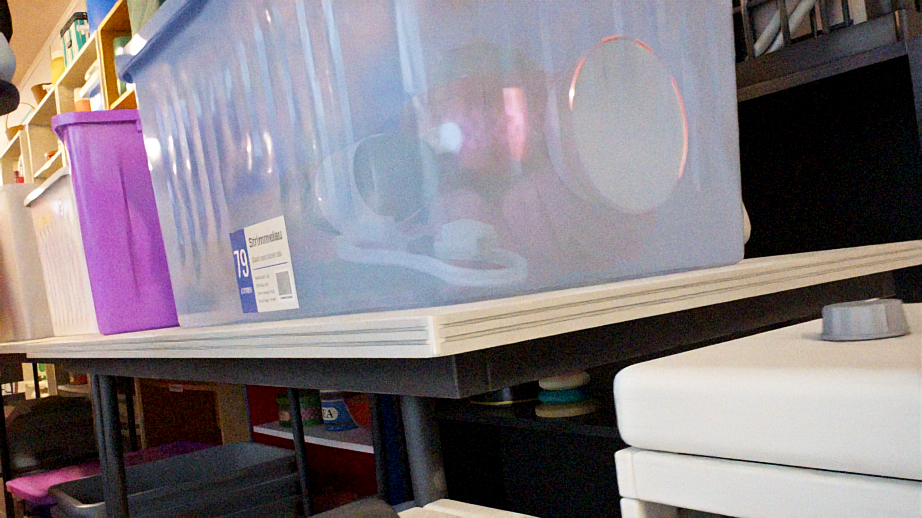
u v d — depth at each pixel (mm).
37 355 1272
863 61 912
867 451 321
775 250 1312
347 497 2318
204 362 808
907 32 880
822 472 344
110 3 3336
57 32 5037
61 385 4522
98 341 959
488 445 1895
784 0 991
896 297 1167
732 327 651
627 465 422
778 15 1197
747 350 429
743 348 440
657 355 1520
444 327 421
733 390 368
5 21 1334
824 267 661
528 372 511
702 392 381
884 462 317
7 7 1345
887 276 825
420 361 504
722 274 573
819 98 1084
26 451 3240
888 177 1162
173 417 3282
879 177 1172
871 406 318
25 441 3243
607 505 1655
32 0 4559
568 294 481
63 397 3554
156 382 3065
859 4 973
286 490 1975
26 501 2114
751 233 1343
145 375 973
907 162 1140
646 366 419
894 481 319
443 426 1821
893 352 360
